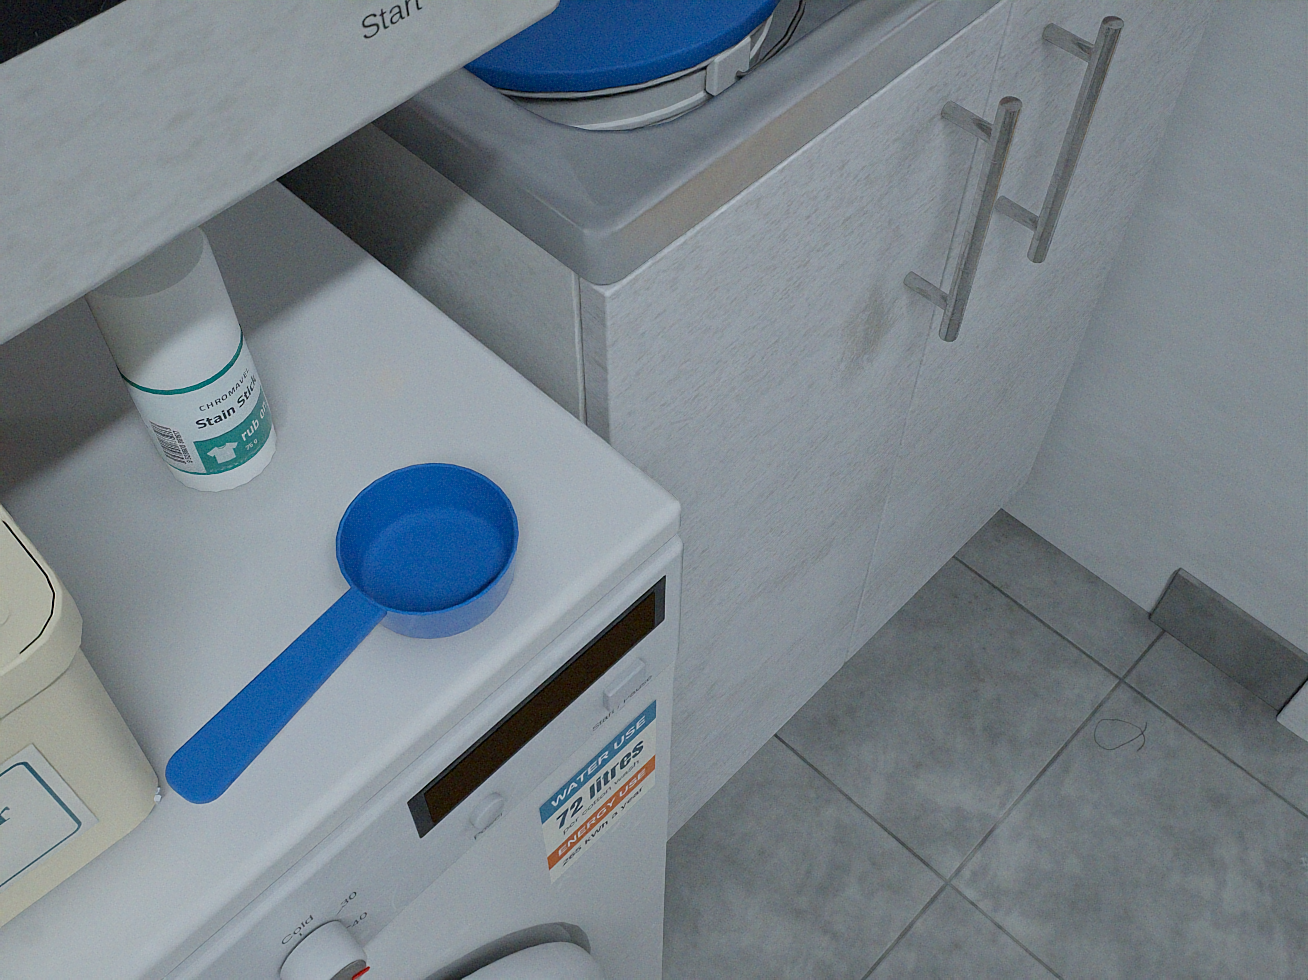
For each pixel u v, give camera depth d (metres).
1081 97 0.770
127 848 0.444
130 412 0.546
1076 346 1.248
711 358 0.697
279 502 0.522
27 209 0.296
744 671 1.074
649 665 0.597
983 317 0.992
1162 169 1.123
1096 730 1.401
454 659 0.485
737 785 1.362
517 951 0.753
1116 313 1.255
